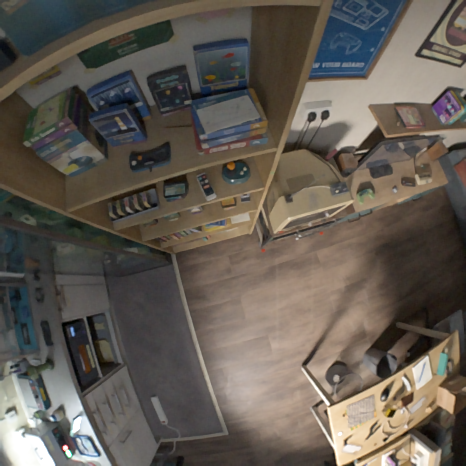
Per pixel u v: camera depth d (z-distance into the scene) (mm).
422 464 613
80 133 451
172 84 514
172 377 1681
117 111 458
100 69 441
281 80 419
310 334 1746
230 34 460
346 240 1916
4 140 339
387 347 1681
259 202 1089
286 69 377
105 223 812
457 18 337
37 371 784
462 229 1815
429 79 734
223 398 1634
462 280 1775
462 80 707
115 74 476
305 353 1710
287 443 1503
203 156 592
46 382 892
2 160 334
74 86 453
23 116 403
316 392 1622
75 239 653
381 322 1739
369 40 533
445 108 840
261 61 481
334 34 514
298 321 1775
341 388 1617
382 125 902
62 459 656
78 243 666
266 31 383
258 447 1503
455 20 350
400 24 445
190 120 621
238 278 1866
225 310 1809
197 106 530
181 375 1686
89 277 1511
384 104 935
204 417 1590
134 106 555
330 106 857
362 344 1704
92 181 586
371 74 715
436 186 1476
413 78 735
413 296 1776
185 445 1513
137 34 387
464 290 1747
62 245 988
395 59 621
